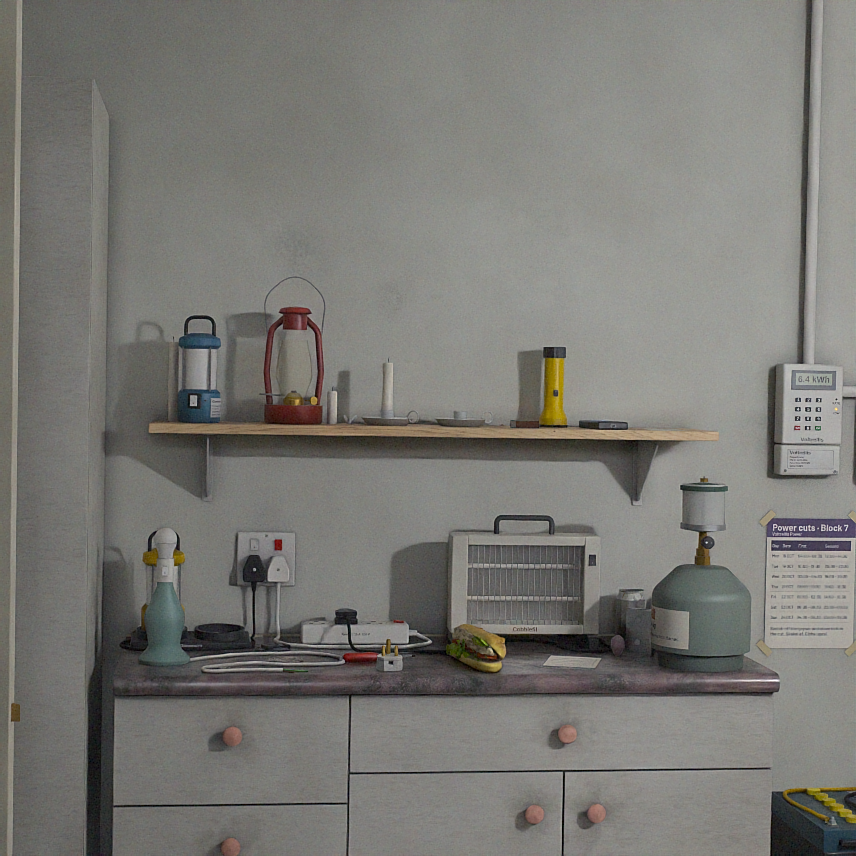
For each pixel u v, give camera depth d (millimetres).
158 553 3351
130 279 3661
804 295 3852
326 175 3707
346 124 3709
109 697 3683
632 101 3788
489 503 3775
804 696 3881
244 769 3250
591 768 3336
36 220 3142
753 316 3838
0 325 2106
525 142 3760
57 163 3144
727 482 3843
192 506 3693
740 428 3842
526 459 3783
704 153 3812
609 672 3334
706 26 3804
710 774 3367
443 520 3763
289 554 3714
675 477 3827
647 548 3824
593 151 3780
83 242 3154
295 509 3721
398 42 3718
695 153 3810
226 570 3706
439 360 3751
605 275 3792
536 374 3780
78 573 3172
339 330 3721
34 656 3166
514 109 3755
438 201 3740
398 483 3748
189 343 3532
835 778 3896
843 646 3886
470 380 3761
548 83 3763
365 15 3707
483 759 3308
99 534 3514
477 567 3649
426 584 3763
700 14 3801
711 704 3363
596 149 3781
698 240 3817
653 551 3826
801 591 3869
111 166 3649
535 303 3774
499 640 3322
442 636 3761
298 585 3727
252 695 3248
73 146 3146
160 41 3653
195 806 3242
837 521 3875
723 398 3835
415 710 3288
